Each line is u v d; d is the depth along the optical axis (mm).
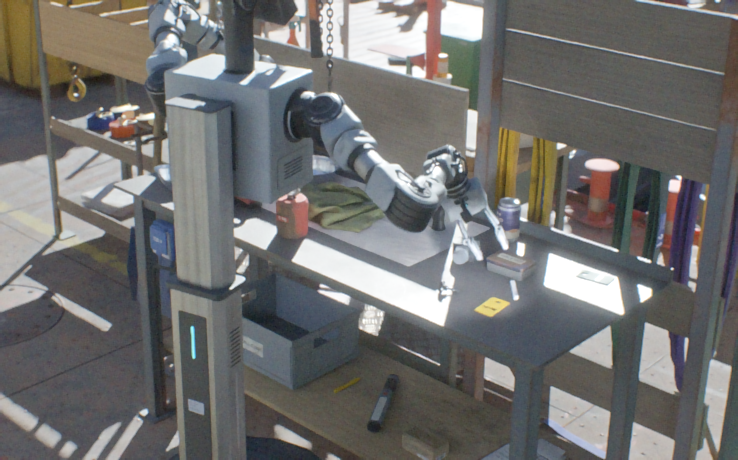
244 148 2539
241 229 3167
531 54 3146
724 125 2748
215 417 2691
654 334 4389
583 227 5377
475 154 3315
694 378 3000
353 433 3240
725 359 4216
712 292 2895
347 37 6306
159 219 3416
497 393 3958
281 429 3721
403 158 3520
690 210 3000
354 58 8285
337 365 3583
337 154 2457
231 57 2556
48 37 4762
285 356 3429
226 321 2606
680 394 3123
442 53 6685
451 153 2606
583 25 3005
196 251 2568
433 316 2698
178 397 2730
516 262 2909
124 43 4394
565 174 3867
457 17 9659
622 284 2883
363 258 3001
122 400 3867
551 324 2672
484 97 3235
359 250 3049
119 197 5046
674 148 2916
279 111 2512
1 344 4210
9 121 6727
